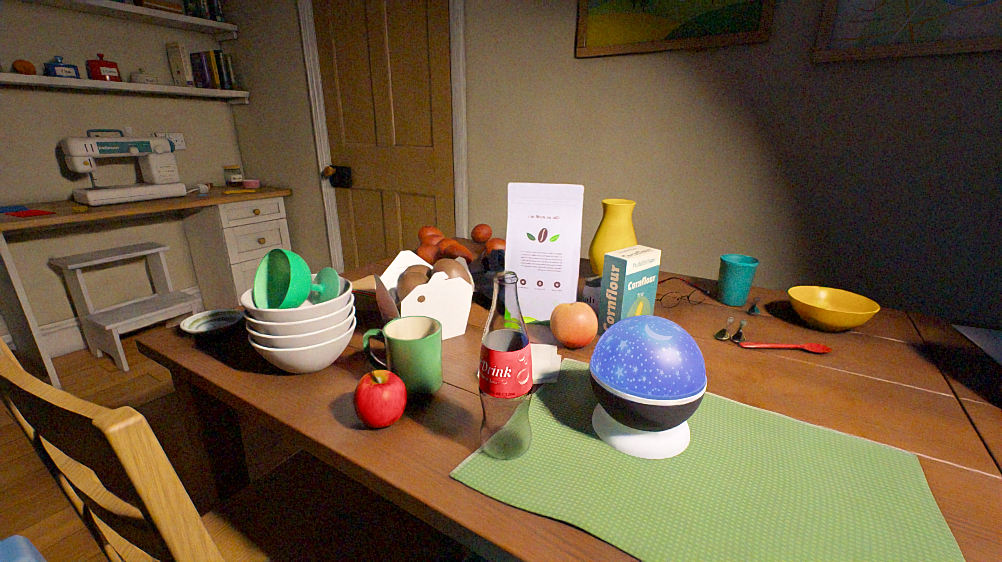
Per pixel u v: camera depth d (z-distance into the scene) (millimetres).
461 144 1845
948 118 1093
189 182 2570
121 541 537
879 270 1244
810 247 1313
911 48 1078
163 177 2198
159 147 2156
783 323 844
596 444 515
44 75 2021
